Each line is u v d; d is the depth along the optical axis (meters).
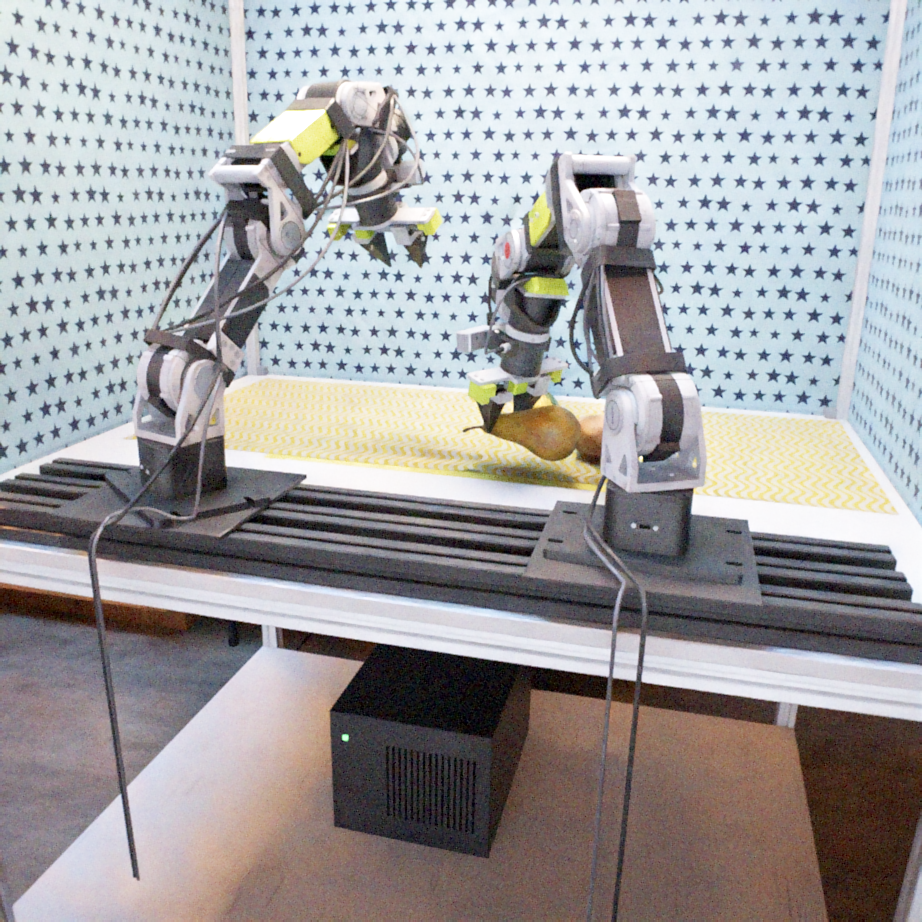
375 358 1.715
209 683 2.199
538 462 1.223
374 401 1.563
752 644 0.731
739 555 0.777
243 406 1.514
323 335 1.730
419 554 0.806
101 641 0.835
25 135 1.116
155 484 0.892
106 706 2.088
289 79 1.596
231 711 1.693
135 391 1.410
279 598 0.831
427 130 1.558
